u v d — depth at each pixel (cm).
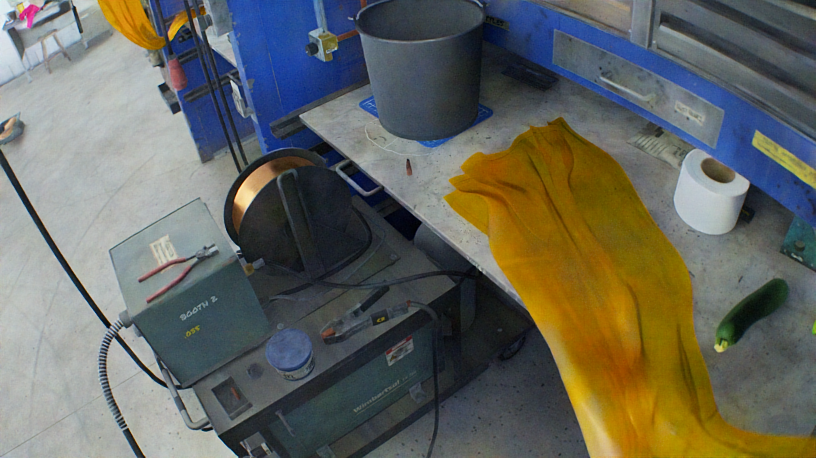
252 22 115.1
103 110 361.8
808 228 80.9
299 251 125.2
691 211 95.1
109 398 102.7
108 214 262.6
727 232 94.8
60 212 270.6
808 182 72.1
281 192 111.1
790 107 70.6
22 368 187.0
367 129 129.4
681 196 97.2
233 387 110.3
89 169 300.3
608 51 99.7
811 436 60.0
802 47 66.1
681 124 92.9
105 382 103.8
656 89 94.0
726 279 86.5
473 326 175.6
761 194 101.8
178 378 108.6
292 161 120.9
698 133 90.3
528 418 165.3
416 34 130.1
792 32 63.5
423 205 107.8
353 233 140.8
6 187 304.6
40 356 192.3
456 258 148.0
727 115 82.5
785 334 75.5
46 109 394.4
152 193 271.4
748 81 76.2
